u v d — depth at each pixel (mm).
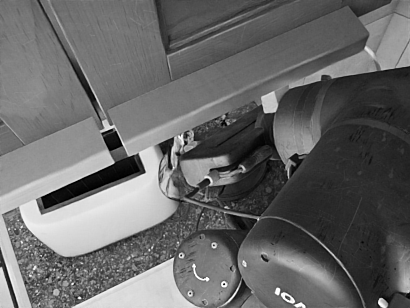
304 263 297
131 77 361
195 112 379
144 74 365
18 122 346
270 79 388
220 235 609
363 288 298
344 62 1298
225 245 600
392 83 399
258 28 382
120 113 380
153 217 918
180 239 958
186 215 971
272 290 338
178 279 621
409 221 318
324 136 391
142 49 339
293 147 472
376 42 1283
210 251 606
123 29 314
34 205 799
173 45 358
